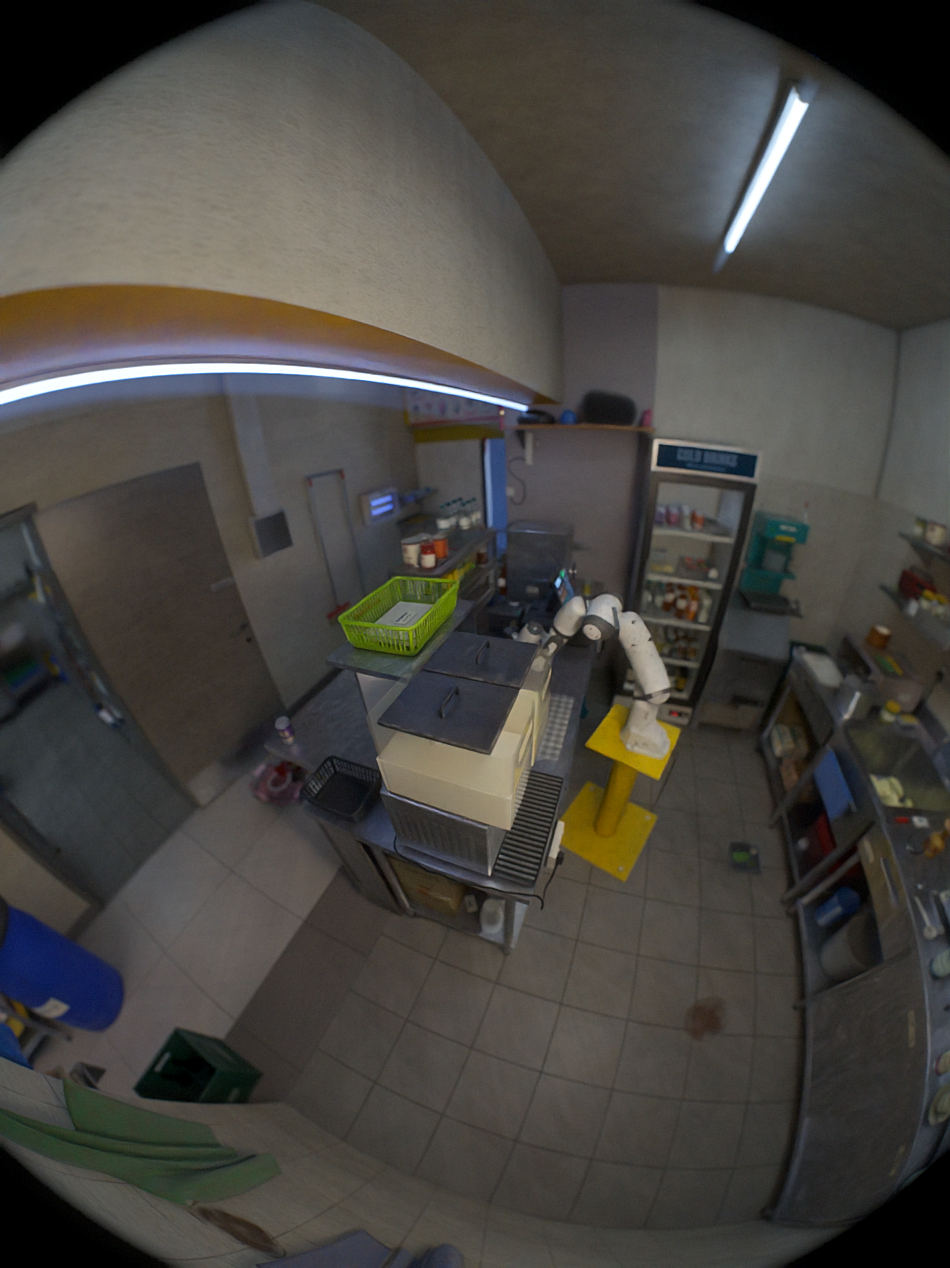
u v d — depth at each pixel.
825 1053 0.606
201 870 1.699
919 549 1.197
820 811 1.577
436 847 0.970
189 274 0.233
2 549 2.713
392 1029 1.125
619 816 1.767
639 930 1.428
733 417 1.869
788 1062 0.746
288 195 0.275
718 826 1.832
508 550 2.333
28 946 0.637
